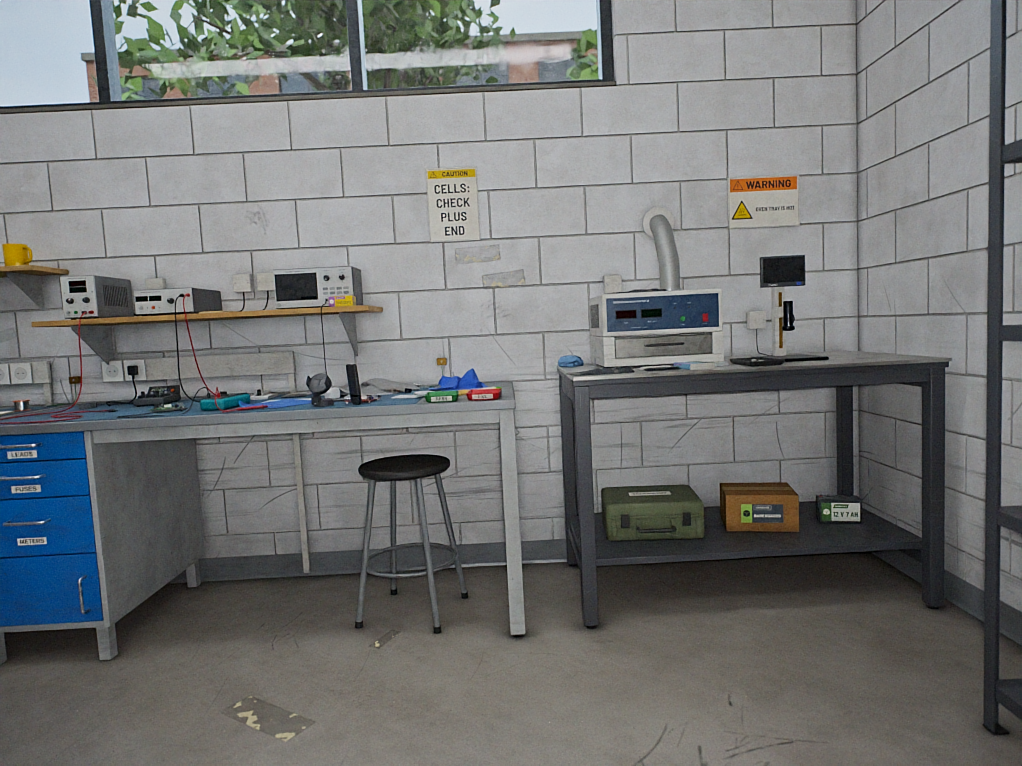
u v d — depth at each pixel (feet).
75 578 7.133
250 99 8.995
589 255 9.245
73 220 9.088
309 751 5.500
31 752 5.677
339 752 5.468
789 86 9.100
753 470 9.539
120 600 7.396
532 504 9.525
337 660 7.013
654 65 9.047
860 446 9.513
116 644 7.390
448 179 9.116
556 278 9.264
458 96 9.037
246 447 9.388
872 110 8.781
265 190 9.098
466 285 9.251
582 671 6.546
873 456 9.186
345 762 5.336
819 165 9.196
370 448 9.419
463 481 9.481
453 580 9.081
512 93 9.046
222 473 9.413
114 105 8.971
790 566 8.978
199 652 7.350
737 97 9.101
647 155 9.145
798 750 5.206
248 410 7.202
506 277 9.251
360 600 7.752
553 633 7.380
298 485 9.356
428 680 6.522
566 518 9.300
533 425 9.431
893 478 8.731
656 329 7.802
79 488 7.053
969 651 6.557
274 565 9.531
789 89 9.104
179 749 5.616
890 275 8.565
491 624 7.680
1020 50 6.279
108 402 8.494
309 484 9.470
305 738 5.681
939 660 6.419
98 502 7.093
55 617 7.165
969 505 7.302
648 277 9.284
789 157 9.180
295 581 9.338
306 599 8.680
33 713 6.285
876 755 5.102
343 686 6.489
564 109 9.075
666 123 9.114
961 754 5.066
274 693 6.425
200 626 8.019
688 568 9.090
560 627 7.517
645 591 8.393
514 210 9.177
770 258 8.082
